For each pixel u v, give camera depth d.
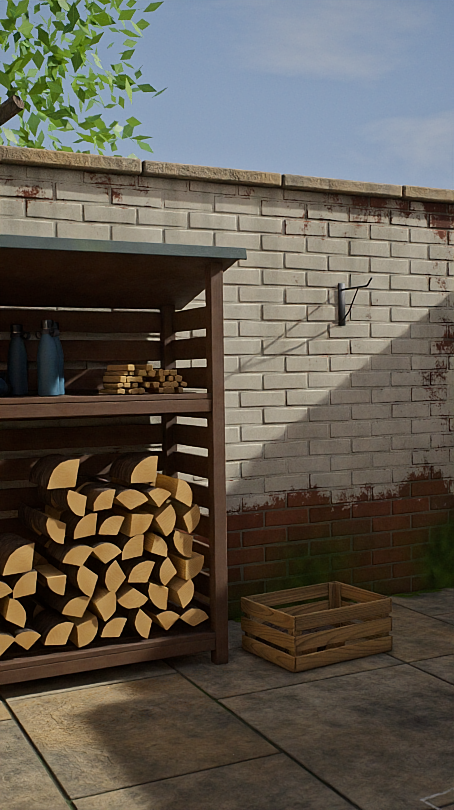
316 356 3.983
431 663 3.205
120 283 3.270
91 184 3.510
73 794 2.241
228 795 2.224
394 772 2.340
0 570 2.938
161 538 3.144
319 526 4.008
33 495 3.392
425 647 3.394
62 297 3.337
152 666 3.215
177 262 3.136
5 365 3.378
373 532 4.141
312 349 3.970
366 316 4.094
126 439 3.551
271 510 3.901
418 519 4.251
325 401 4.007
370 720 2.691
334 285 4.013
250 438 3.844
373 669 3.163
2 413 2.864
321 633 3.175
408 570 4.231
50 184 3.435
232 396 3.803
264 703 2.842
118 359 3.527
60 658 2.967
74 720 2.723
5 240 2.775
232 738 2.575
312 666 3.157
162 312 3.592
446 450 4.317
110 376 3.202
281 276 3.892
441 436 4.299
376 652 3.315
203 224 3.722
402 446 4.200
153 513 3.186
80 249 2.877
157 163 3.588
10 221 3.372
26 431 3.375
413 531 4.240
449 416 4.322
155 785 2.285
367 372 4.106
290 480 3.937
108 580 3.054
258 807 2.161
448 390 4.315
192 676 3.104
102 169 3.493
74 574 3.034
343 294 4.029
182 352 3.501
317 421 3.993
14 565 2.928
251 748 2.505
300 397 3.948
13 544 2.989
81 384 3.465
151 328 3.587
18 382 3.239
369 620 3.454
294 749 2.491
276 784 2.280
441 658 3.260
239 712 2.769
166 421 3.594
